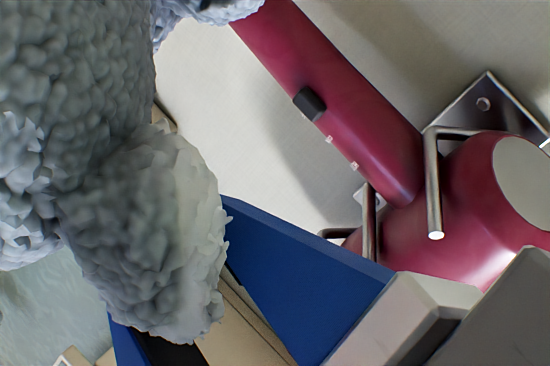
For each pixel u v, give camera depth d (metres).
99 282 0.145
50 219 0.141
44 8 0.125
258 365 0.570
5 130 0.120
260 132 0.484
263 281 0.152
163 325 0.153
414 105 0.401
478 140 0.319
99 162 0.142
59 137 0.129
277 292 0.148
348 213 0.474
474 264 0.311
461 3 0.352
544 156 0.323
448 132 0.336
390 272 0.153
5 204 0.128
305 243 0.148
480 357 0.108
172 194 0.141
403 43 0.384
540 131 0.355
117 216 0.138
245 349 0.572
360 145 0.339
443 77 0.380
